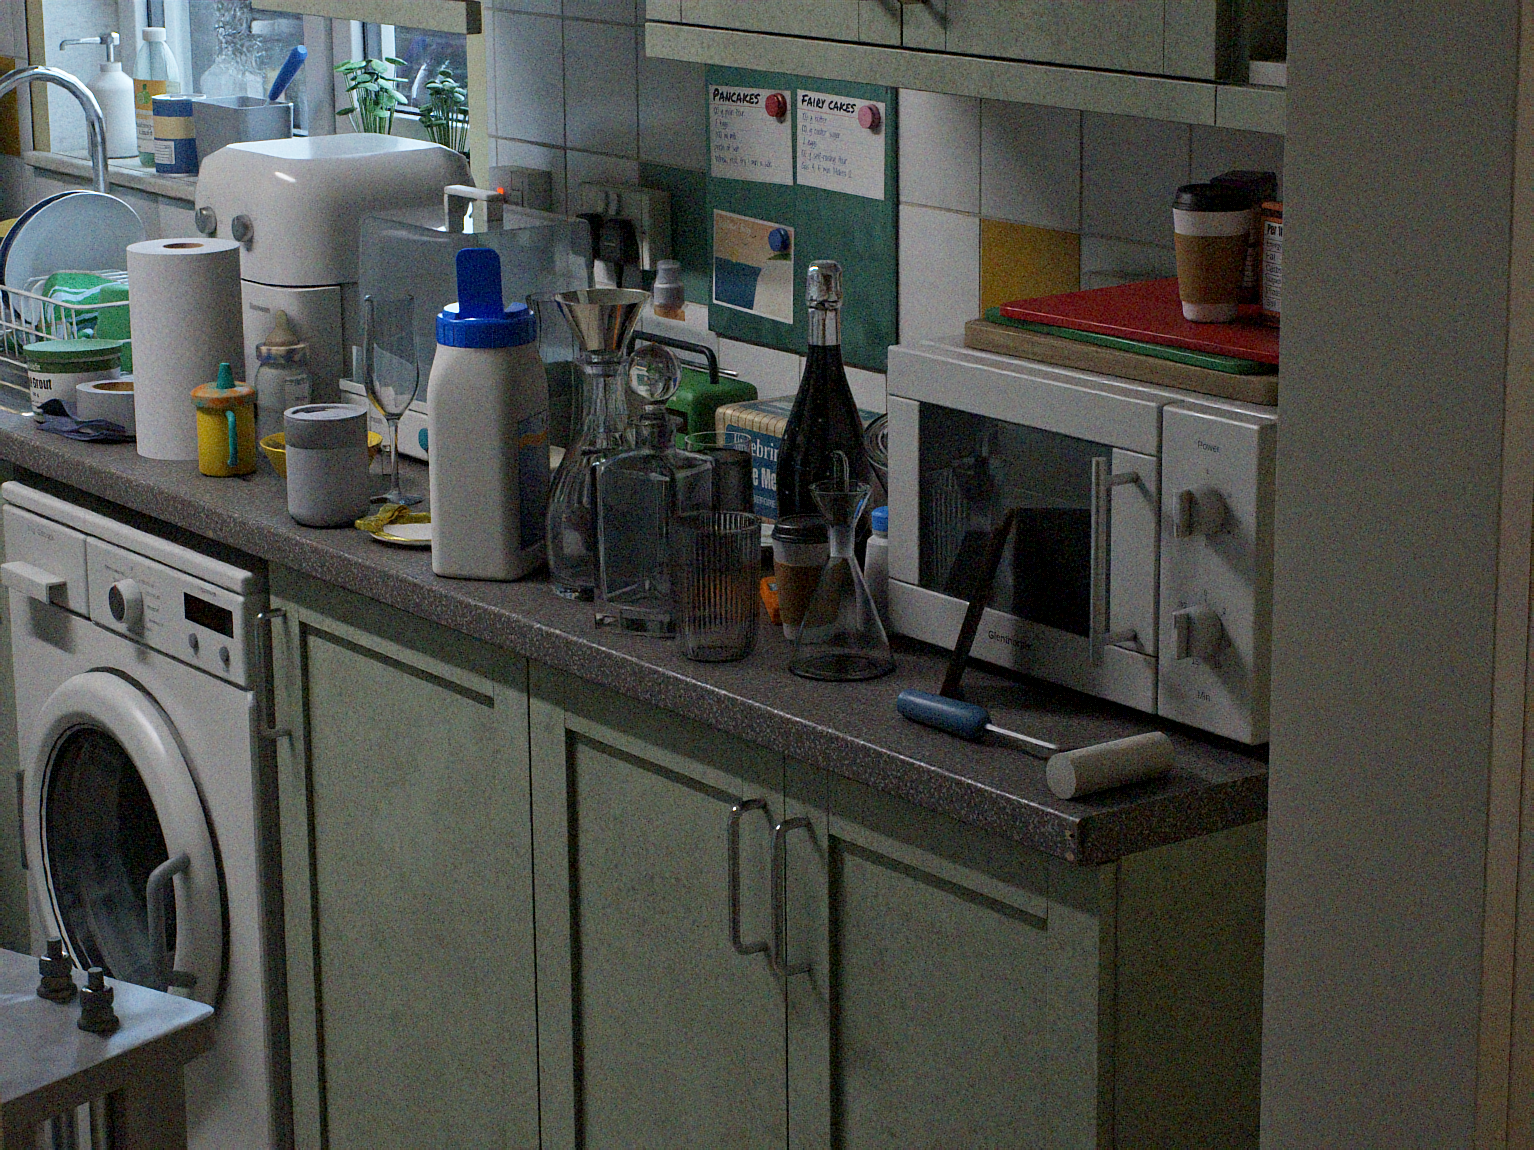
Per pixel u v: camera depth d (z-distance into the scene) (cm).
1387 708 210.5
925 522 304.5
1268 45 279.3
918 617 306.2
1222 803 270.3
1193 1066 273.7
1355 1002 216.5
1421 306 203.5
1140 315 293.8
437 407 332.7
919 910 284.7
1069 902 267.8
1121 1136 270.4
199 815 380.2
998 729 278.9
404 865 353.6
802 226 377.0
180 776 381.1
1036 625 293.3
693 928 312.2
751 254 385.2
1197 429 273.8
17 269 456.3
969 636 291.8
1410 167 202.6
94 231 460.9
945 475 301.5
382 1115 365.4
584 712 320.1
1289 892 219.9
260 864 373.9
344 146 414.0
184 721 382.6
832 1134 298.5
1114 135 336.1
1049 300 301.8
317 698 363.3
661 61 395.1
